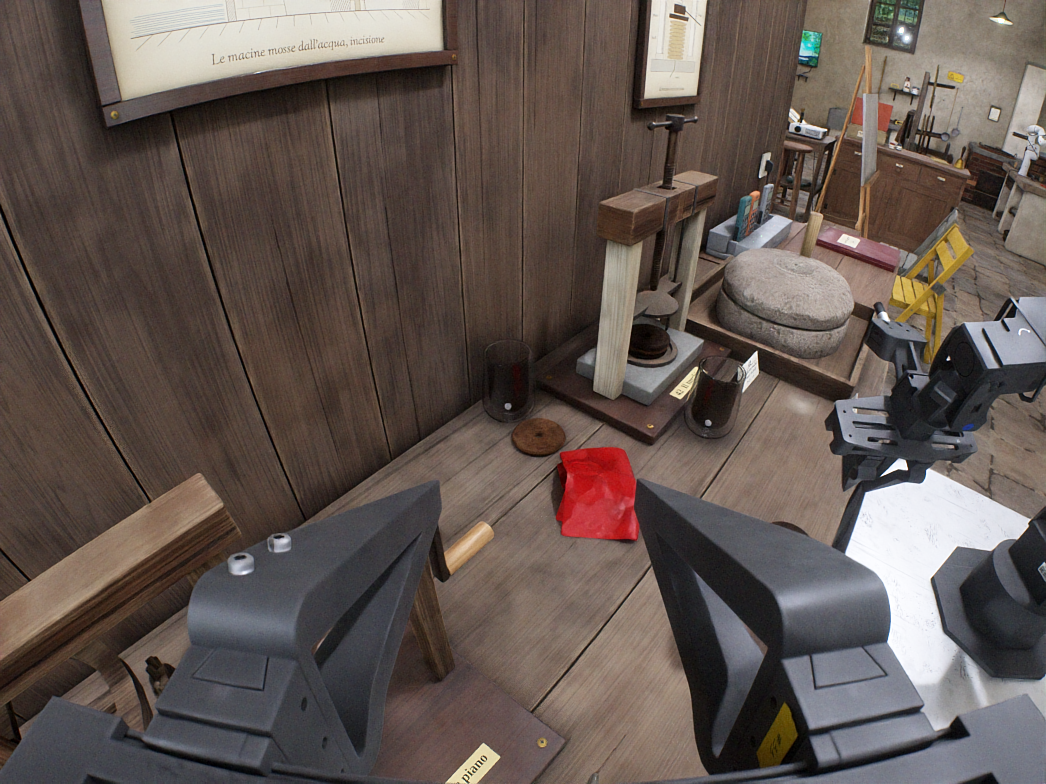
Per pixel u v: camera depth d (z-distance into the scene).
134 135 0.339
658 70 0.896
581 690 0.505
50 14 0.242
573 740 0.461
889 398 0.415
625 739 0.461
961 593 0.541
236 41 0.360
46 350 0.345
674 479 0.751
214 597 0.068
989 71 5.629
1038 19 4.729
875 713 0.055
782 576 0.073
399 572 0.117
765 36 1.269
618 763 0.441
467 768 0.421
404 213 0.612
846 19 6.667
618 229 0.674
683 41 0.921
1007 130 5.875
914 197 3.601
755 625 0.074
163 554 0.193
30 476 0.363
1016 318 0.301
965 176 3.221
